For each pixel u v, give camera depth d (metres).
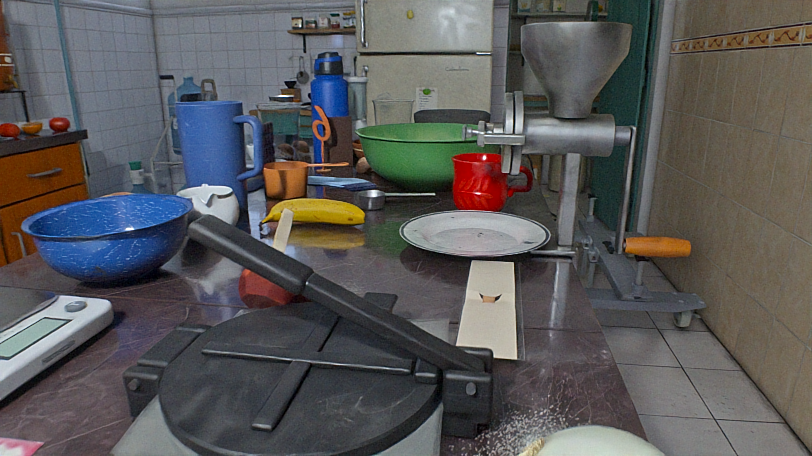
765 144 1.821
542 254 0.651
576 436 0.213
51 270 0.604
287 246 0.689
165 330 0.465
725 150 2.142
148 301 0.524
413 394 0.316
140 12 3.103
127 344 0.440
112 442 0.321
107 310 0.457
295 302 0.455
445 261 0.635
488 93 2.382
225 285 0.564
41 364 0.383
